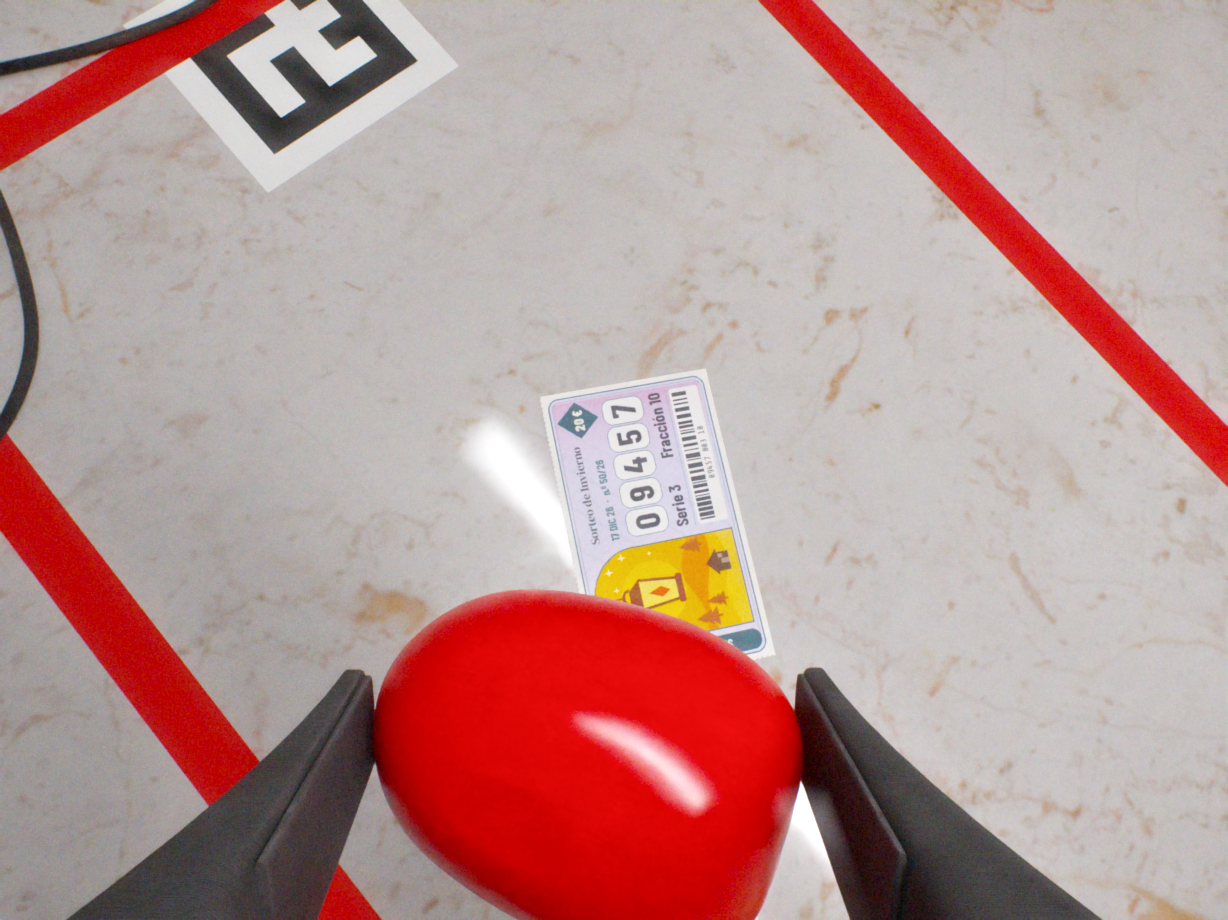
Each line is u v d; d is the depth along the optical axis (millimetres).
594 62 378
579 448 337
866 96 388
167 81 355
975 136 389
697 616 326
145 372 327
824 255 368
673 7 389
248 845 97
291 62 363
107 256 335
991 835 100
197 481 319
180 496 317
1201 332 378
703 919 121
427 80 367
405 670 135
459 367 340
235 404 327
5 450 315
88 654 302
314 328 337
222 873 92
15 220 335
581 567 326
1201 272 385
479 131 364
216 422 325
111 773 294
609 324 350
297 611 312
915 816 103
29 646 300
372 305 342
